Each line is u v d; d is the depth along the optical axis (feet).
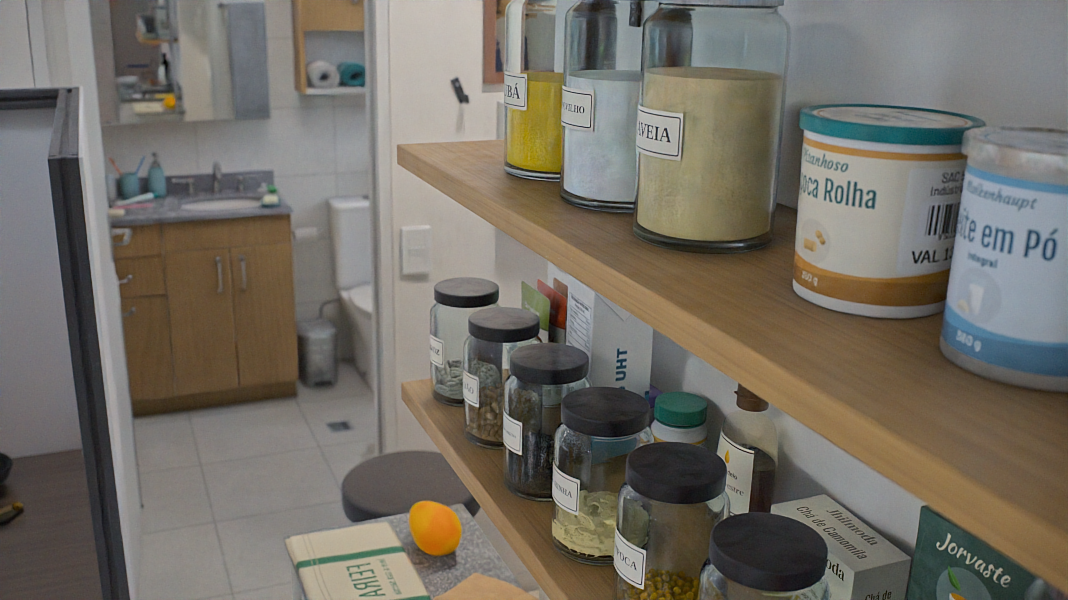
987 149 1.680
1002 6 2.258
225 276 13.614
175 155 14.302
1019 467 1.437
